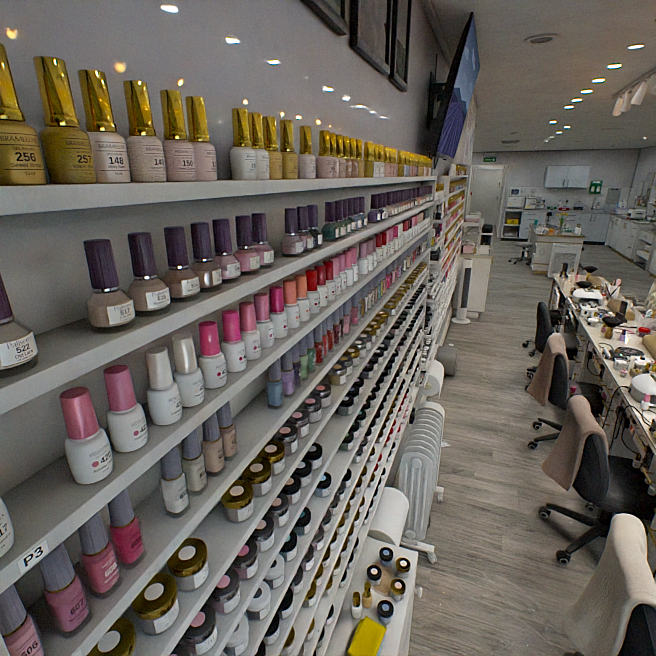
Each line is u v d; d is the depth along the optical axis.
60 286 0.354
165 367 0.405
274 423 0.628
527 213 11.755
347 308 0.952
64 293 0.358
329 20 0.781
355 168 0.877
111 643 0.405
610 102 3.912
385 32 1.146
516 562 2.095
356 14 0.904
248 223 0.521
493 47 2.200
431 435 2.100
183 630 0.465
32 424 0.345
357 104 1.028
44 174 0.271
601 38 2.064
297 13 0.689
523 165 11.915
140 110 0.345
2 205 0.240
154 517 0.456
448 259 3.482
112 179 0.325
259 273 0.546
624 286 7.223
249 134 0.495
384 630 1.129
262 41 0.603
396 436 1.930
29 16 0.309
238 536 0.573
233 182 0.450
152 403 0.409
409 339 1.879
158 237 0.453
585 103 3.960
